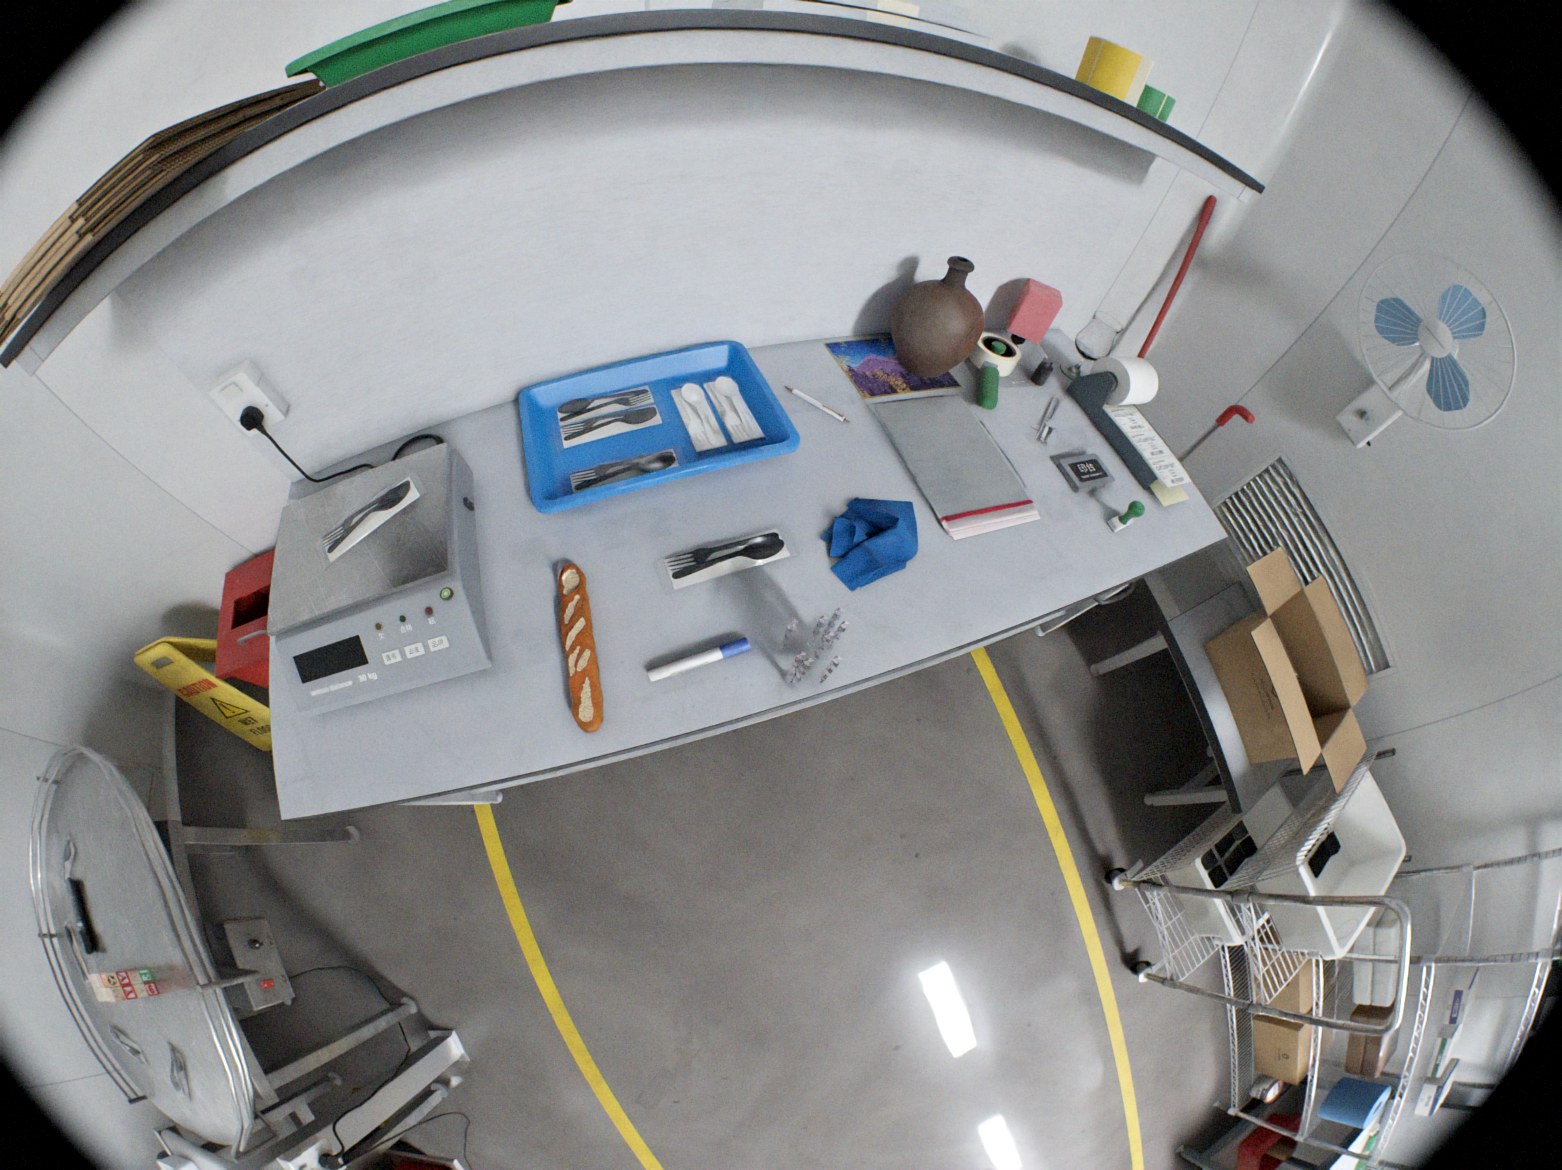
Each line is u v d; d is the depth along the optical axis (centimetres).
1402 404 48.7
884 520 69.0
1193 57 26.0
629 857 116.6
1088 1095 79.6
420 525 56.7
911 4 20.2
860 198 60.8
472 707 58.9
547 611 65.0
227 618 81.0
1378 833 56.5
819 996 102.3
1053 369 94.1
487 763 56.1
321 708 53.1
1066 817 124.2
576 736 58.5
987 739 133.9
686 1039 94.9
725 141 47.0
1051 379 92.4
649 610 65.8
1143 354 114.7
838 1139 79.1
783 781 127.4
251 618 92.9
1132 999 95.9
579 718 57.0
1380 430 56.8
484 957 100.1
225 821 102.2
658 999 99.9
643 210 54.9
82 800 35.7
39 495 32.0
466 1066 82.2
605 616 65.2
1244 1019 82.7
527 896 109.5
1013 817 124.4
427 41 14.6
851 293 81.1
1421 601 55.9
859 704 136.9
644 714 60.2
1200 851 88.9
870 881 116.7
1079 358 97.7
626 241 59.2
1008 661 144.0
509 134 36.7
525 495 72.5
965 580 70.1
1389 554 64.7
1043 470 80.4
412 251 46.6
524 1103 78.7
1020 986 102.0
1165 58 29.1
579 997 98.2
